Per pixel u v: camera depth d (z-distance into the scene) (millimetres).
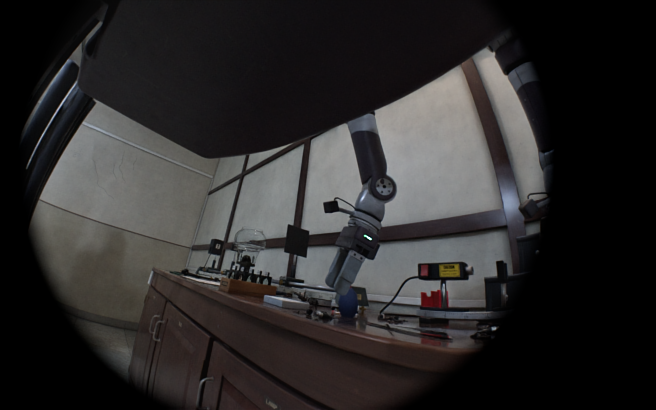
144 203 3137
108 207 2843
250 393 396
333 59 188
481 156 870
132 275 2792
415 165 1106
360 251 441
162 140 3534
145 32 186
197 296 803
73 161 2710
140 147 3288
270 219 1968
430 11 140
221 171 3693
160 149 3478
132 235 2931
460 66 1085
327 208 480
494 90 905
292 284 899
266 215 2047
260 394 377
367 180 517
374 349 265
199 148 359
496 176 780
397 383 239
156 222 3165
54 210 2434
